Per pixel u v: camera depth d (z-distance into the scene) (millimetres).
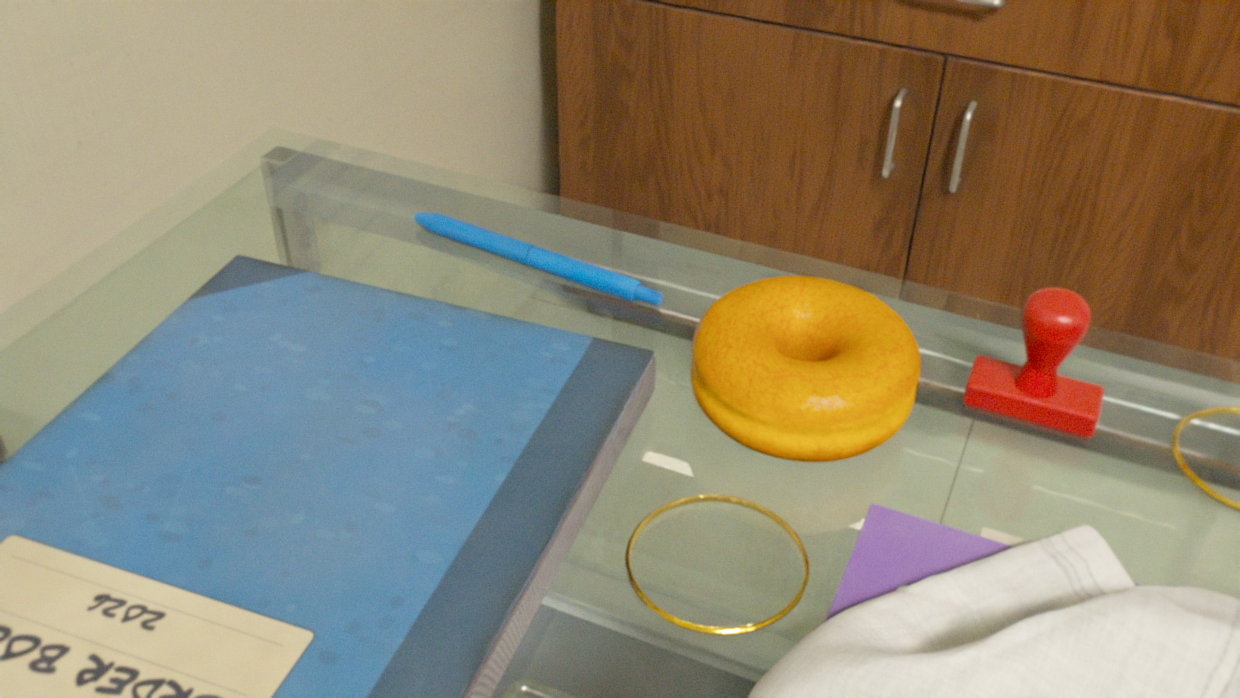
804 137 1661
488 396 475
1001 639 341
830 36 1565
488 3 1743
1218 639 350
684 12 1629
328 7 1397
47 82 1054
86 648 376
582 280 568
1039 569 403
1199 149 1448
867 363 463
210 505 426
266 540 413
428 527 418
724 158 1734
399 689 365
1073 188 1542
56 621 384
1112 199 1529
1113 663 348
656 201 1828
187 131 1234
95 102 1111
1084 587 400
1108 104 1463
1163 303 1580
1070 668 343
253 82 1309
